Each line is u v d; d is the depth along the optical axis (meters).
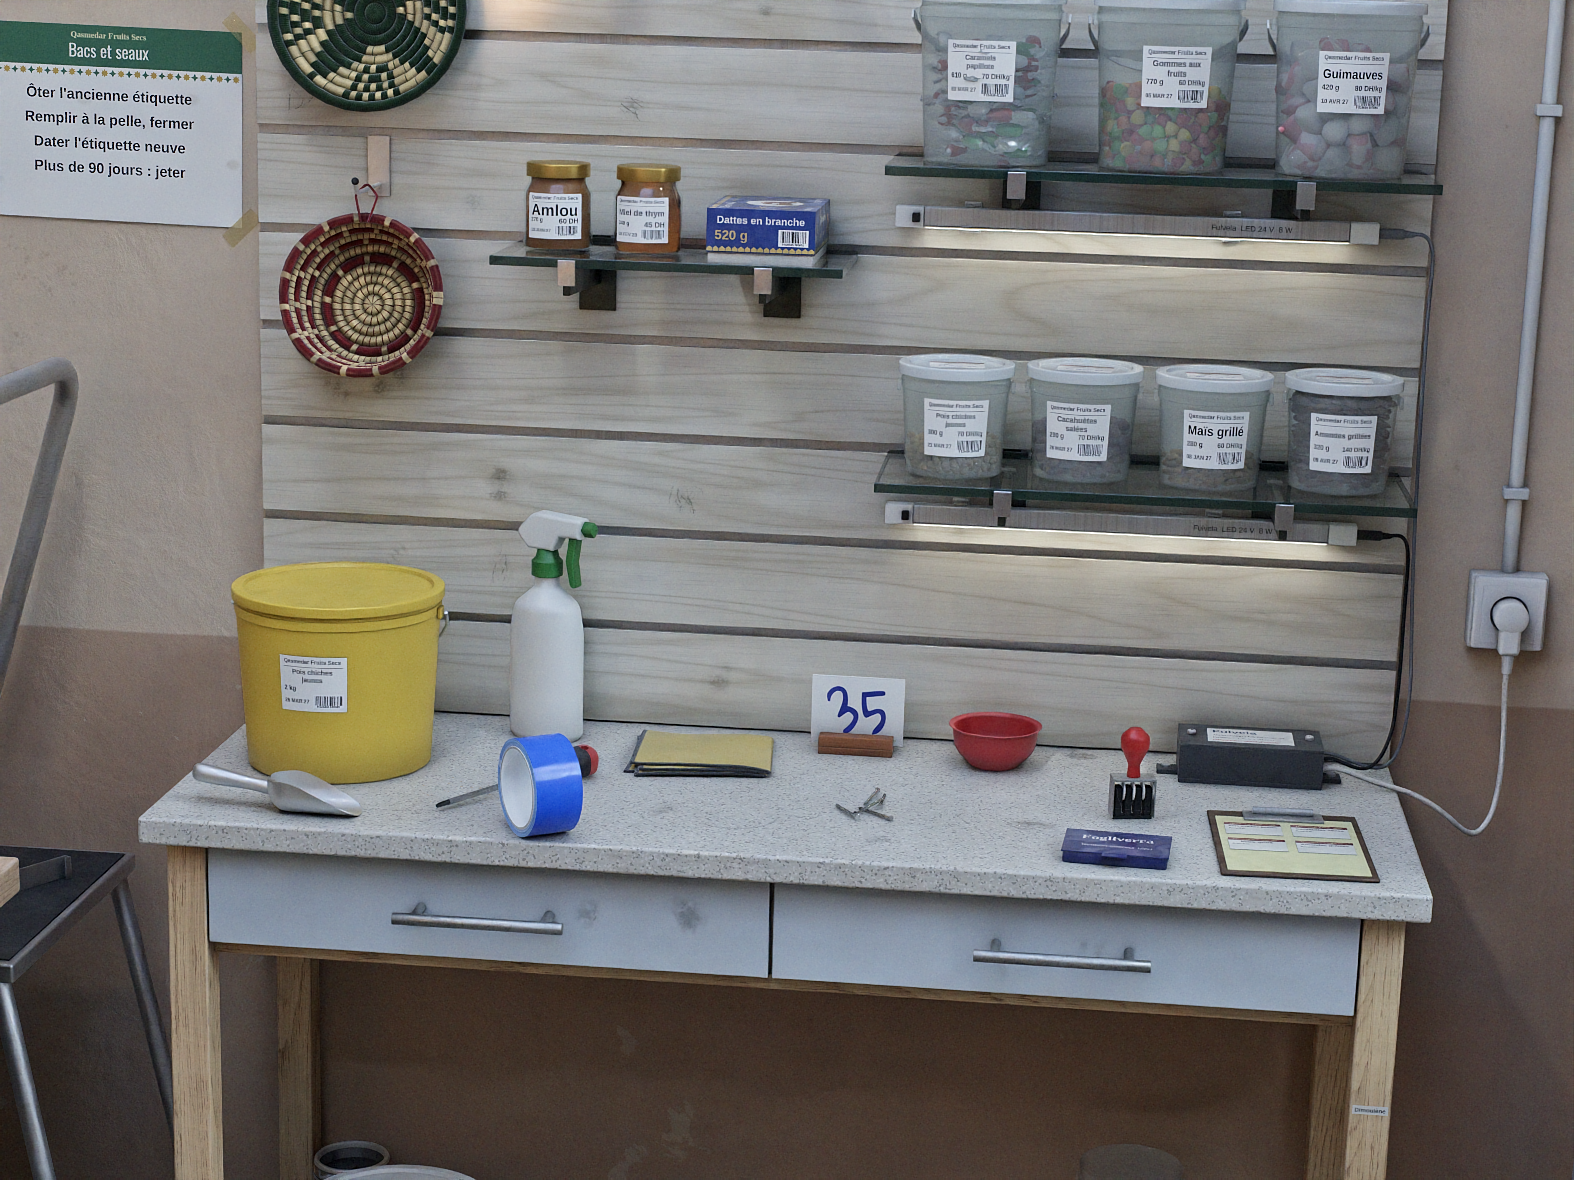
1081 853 2.682
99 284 3.098
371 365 2.977
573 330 3.031
